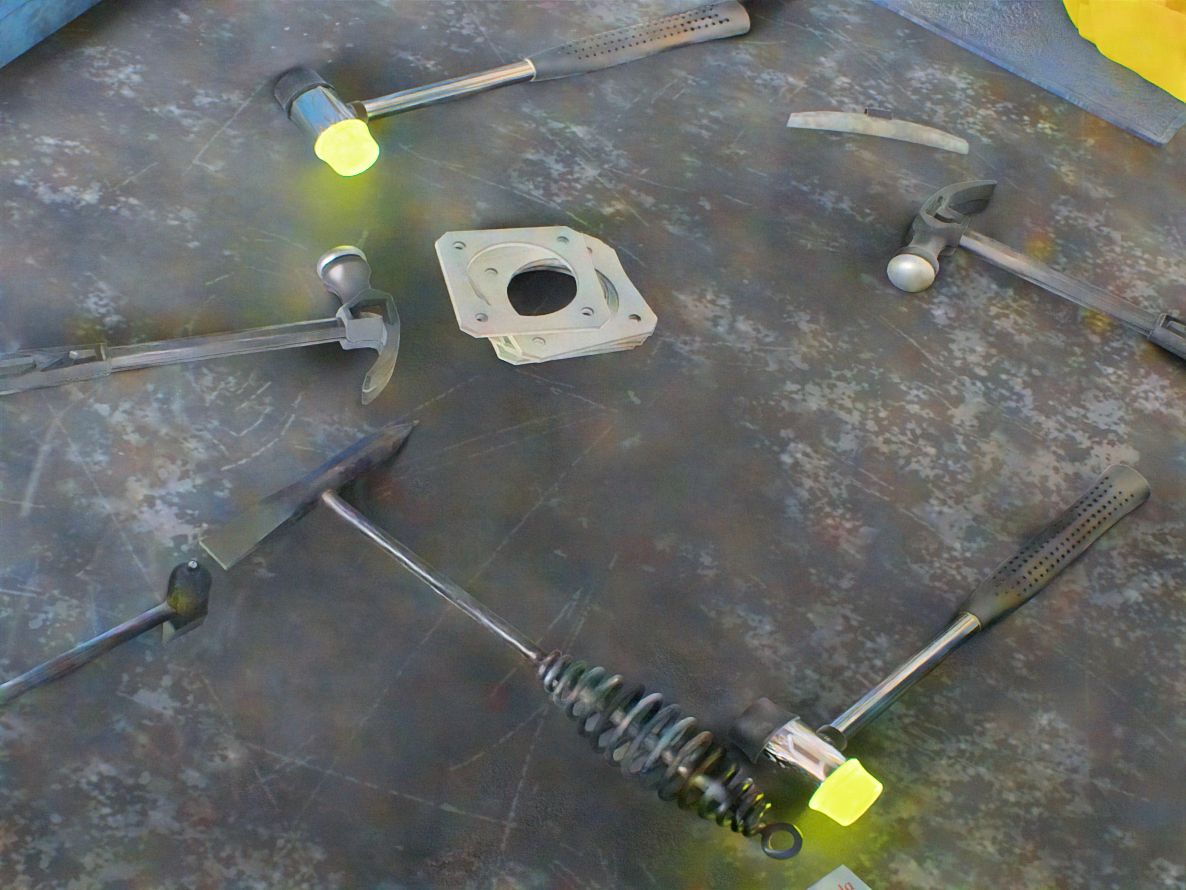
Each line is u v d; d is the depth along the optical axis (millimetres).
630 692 1090
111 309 1233
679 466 1228
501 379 1246
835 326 1308
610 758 1087
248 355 1228
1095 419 1296
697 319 1295
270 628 1125
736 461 1236
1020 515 1244
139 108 1329
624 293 1270
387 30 1403
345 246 1254
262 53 1374
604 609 1163
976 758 1143
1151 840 1128
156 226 1275
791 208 1362
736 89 1419
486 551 1174
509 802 1087
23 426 1177
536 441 1223
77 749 1067
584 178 1350
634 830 1088
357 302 1230
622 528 1197
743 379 1273
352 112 1319
